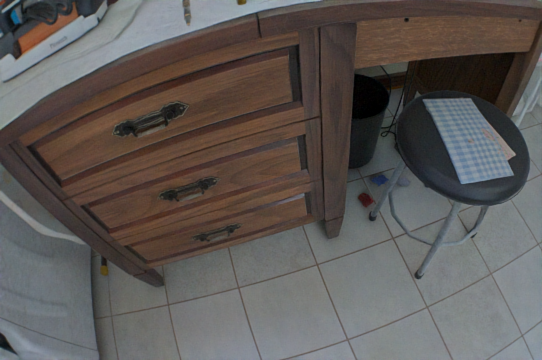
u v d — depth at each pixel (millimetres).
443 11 407
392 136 1240
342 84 493
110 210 502
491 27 503
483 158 594
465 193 563
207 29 321
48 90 272
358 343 790
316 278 905
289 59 431
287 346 779
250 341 780
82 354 575
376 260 941
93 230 523
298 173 652
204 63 371
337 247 965
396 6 379
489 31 511
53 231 572
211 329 790
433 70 1043
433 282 897
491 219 1025
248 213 693
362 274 915
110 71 291
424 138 625
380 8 375
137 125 393
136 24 356
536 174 1149
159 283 827
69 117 319
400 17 397
